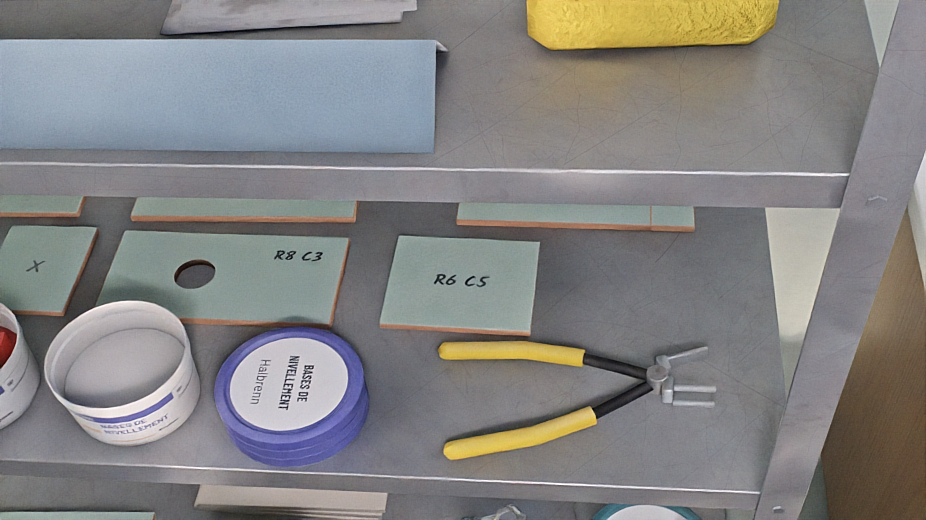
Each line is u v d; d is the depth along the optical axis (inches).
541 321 37.30
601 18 24.31
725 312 37.01
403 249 39.37
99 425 34.15
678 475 33.26
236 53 23.98
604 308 37.47
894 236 23.55
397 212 40.97
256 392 34.56
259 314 37.94
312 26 26.83
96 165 24.31
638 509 44.75
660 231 39.48
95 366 35.74
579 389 35.46
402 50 23.58
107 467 35.06
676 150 23.28
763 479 32.98
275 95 23.96
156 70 24.21
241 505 49.33
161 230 41.23
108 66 24.32
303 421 33.76
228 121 24.12
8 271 40.02
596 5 24.25
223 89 24.08
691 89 24.45
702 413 34.58
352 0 27.13
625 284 38.06
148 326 36.58
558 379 35.76
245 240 40.18
